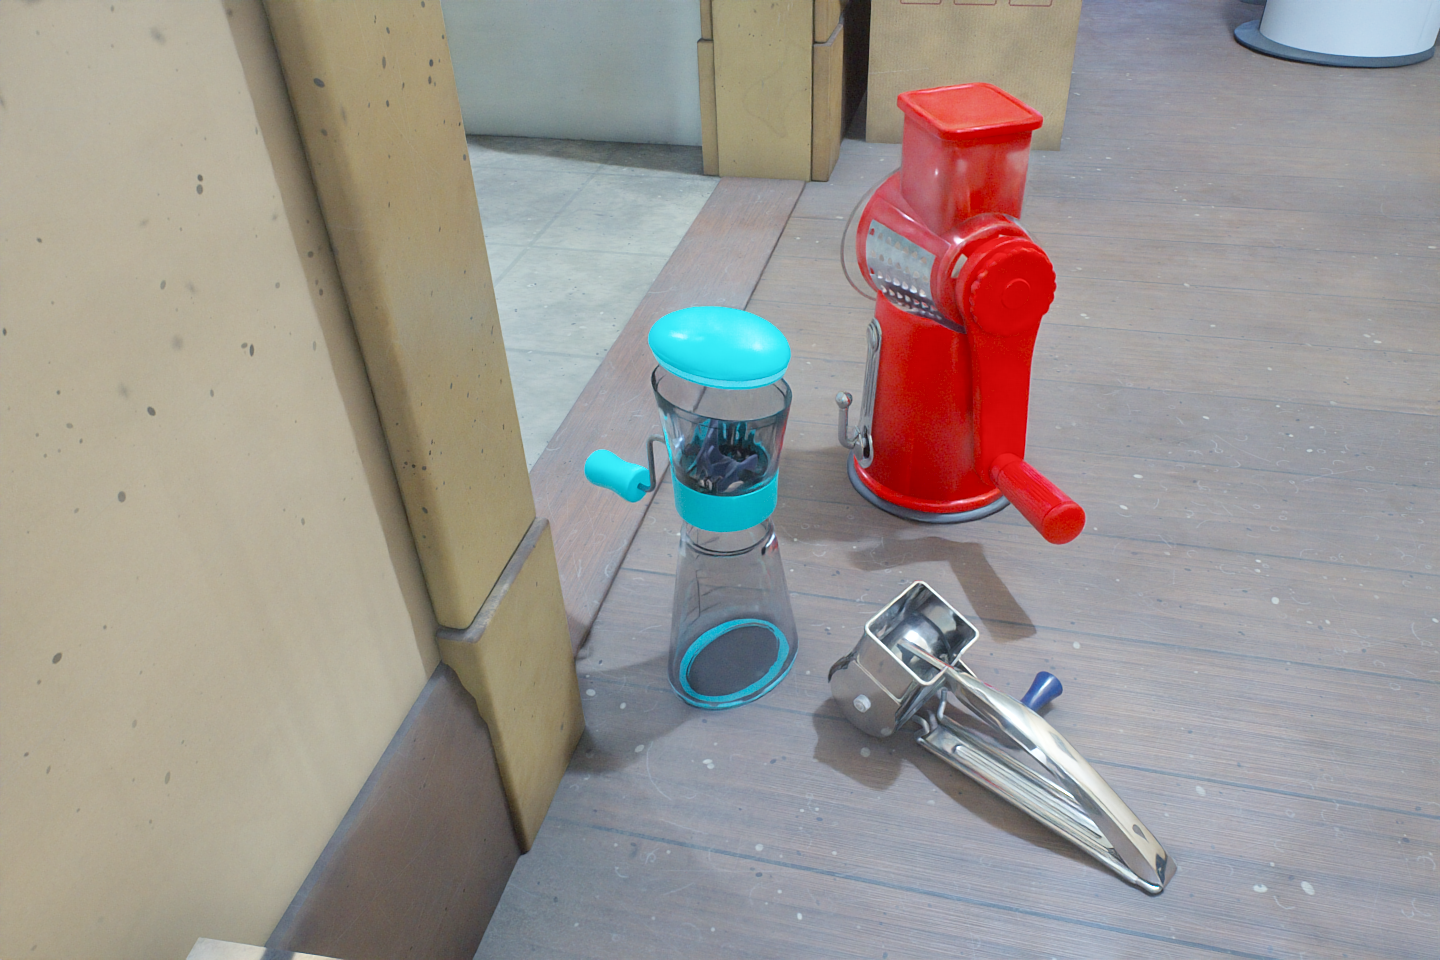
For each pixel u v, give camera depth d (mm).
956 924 559
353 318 407
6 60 258
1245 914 557
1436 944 540
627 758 653
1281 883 570
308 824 423
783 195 1336
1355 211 1242
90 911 316
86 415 294
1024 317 697
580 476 880
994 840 598
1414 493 827
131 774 326
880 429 813
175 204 317
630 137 1515
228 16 329
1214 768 631
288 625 395
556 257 1227
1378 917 553
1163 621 728
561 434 930
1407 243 1171
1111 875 578
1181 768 632
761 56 1295
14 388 271
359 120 370
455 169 440
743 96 1330
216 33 325
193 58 317
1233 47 1773
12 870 287
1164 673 691
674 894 579
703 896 577
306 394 390
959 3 1352
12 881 288
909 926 559
